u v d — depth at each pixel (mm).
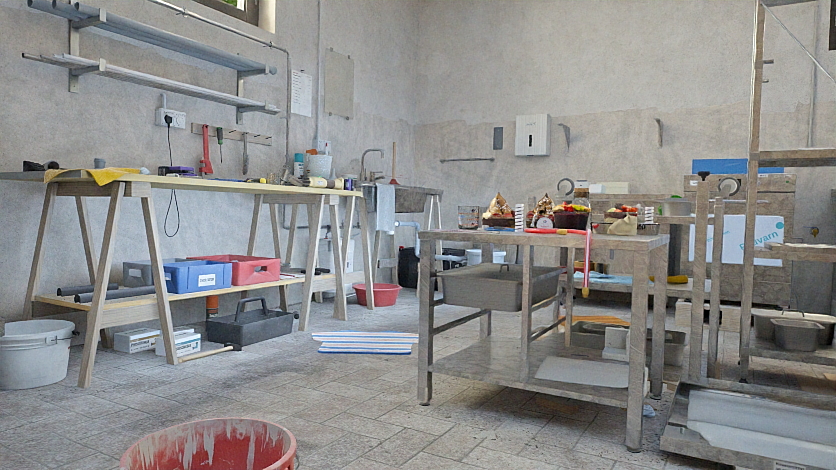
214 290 2569
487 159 4876
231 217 3409
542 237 1673
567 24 4578
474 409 1901
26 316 2278
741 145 3972
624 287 2348
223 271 2612
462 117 5075
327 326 3202
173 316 3079
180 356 2478
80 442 1553
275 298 3769
